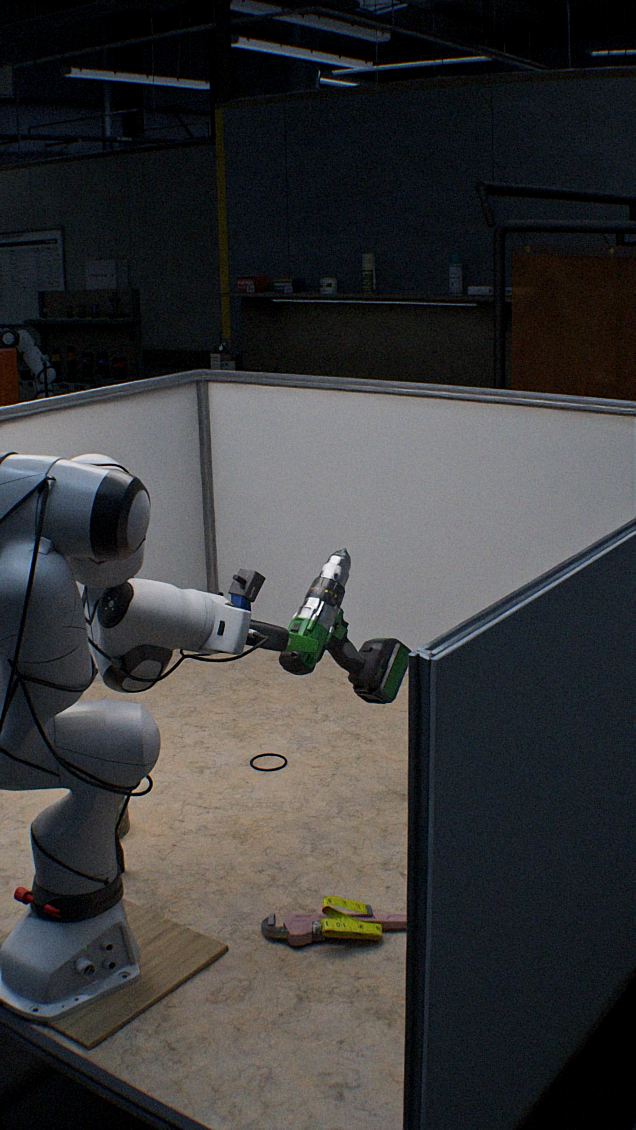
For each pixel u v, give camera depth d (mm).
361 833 1846
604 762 1199
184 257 8817
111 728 1371
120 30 13752
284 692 2427
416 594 2436
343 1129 1187
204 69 15232
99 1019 1370
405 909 1625
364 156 5595
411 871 913
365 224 5699
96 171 9111
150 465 2549
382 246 5678
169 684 2484
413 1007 956
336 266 5863
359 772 2059
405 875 1716
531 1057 1188
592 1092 2332
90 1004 1400
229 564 2739
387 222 5625
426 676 855
